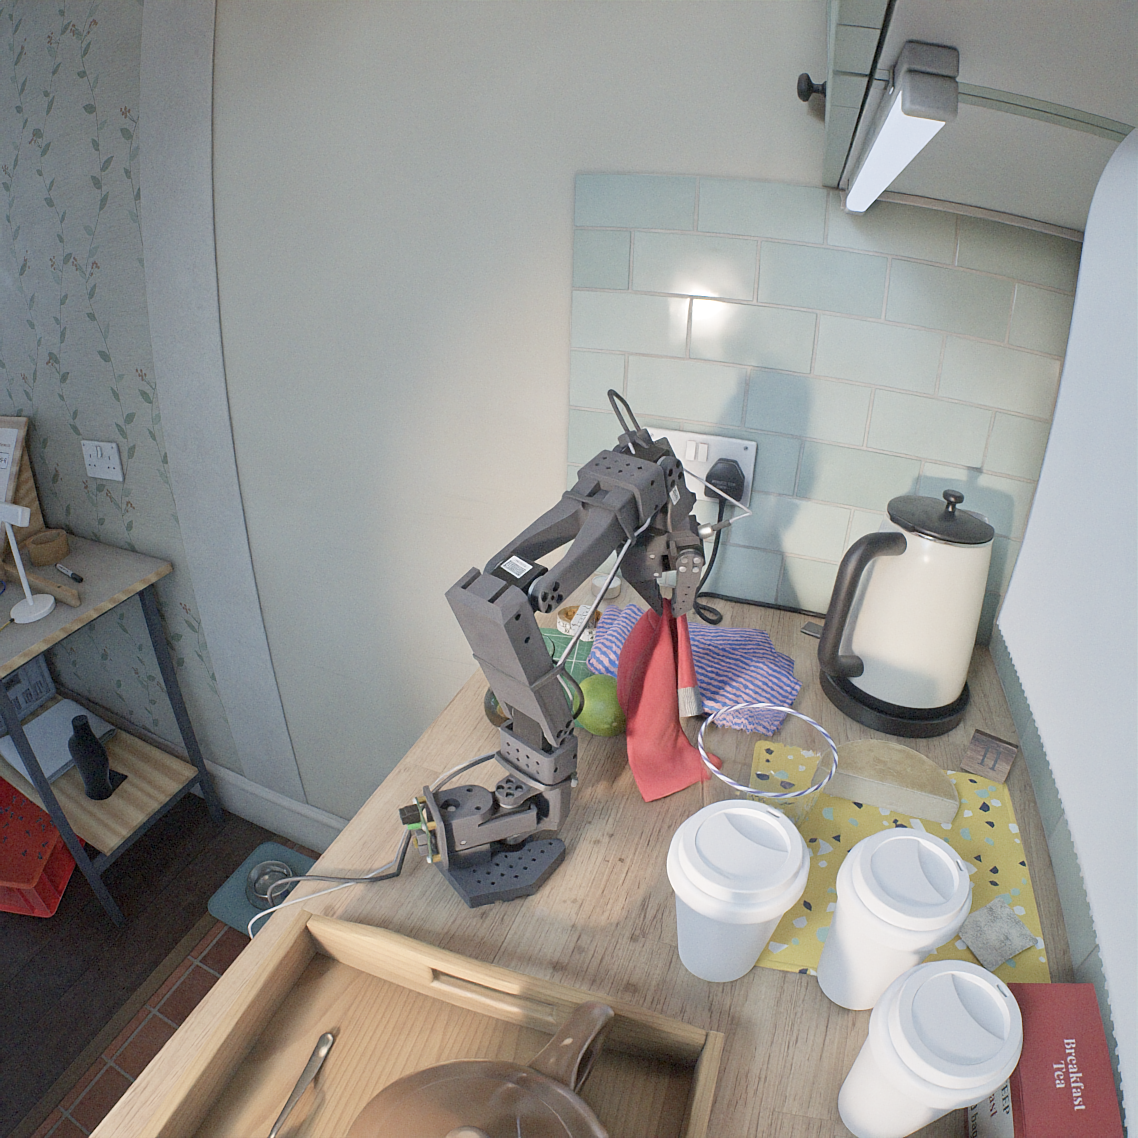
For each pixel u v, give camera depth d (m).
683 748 0.629
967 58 0.187
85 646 1.662
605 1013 0.310
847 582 0.614
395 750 1.319
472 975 0.370
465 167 0.799
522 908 0.482
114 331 1.132
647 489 0.454
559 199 0.782
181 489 1.226
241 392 1.080
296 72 0.801
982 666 0.777
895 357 0.721
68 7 0.842
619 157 0.735
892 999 0.294
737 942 0.383
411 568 1.107
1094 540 0.119
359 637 1.218
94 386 1.215
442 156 0.801
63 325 1.181
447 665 1.169
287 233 0.923
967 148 0.338
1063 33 0.136
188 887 1.432
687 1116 0.308
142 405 1.182
